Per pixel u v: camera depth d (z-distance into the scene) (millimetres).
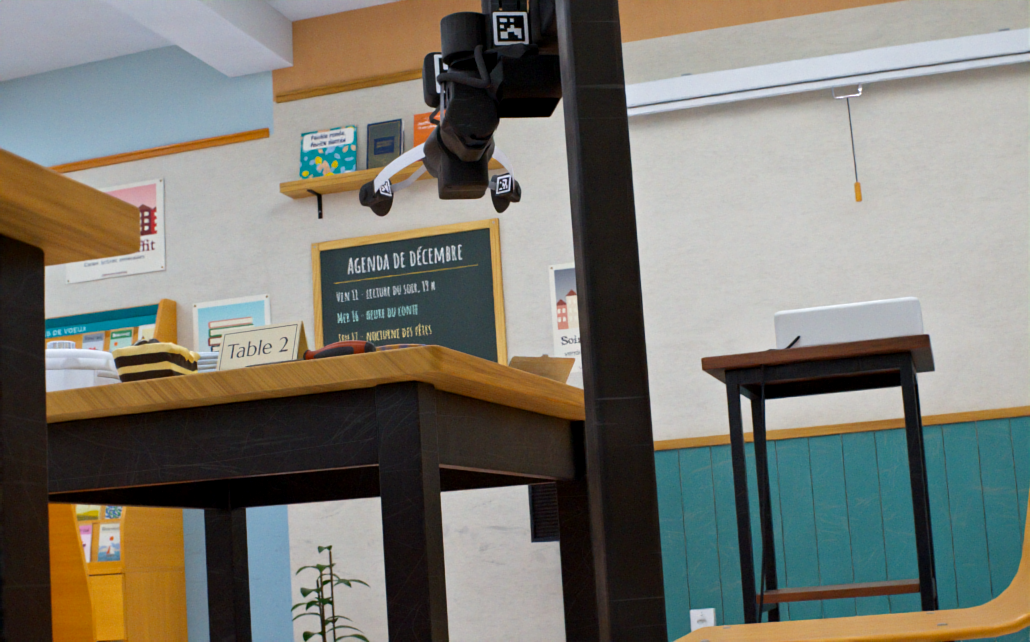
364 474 1993
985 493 5086
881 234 5323
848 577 5187
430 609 1363
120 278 6234
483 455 1571
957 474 5123
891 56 5287
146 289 6189
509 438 1652
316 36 6107
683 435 5441
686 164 5571
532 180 5744
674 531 5392
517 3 1307
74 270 6302
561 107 5748
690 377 5462
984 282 5192
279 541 5859
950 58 5223
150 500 1882
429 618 1361
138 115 6316
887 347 2810
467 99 1249
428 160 1348
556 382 1665
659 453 5446
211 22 5563
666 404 5475
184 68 6278
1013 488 5060
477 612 5583
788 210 5435
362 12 6059
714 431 5410
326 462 1430
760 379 2914
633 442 939
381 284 5862
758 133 5505
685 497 5396
